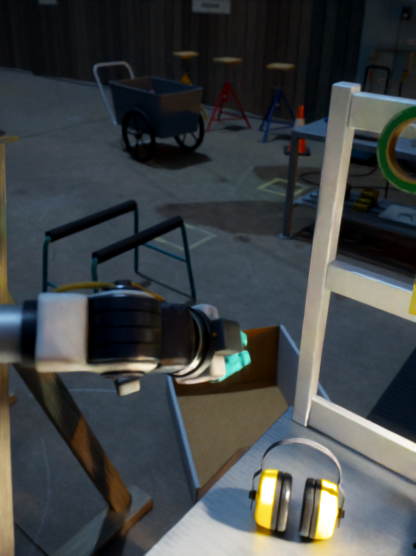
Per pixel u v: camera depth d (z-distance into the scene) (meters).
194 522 0.902
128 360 0.431
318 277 0.941
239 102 6.900
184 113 5.032
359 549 0.861
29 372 1.291
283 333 2.251
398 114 0.691
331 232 0.893
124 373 0.433
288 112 6.505
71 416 1.457
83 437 1.524
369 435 1.006
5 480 1.274
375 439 1.000
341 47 5.821
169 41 7.262
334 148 0.835
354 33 5.681
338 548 0.863
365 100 0.782
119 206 2.908
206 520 0.906
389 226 3.349
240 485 0.969
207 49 6.928
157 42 7.403
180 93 4.899
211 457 2.039
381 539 0.877
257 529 0.892
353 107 0.797
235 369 0.598
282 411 2.258
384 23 5.207
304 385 1.054
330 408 1.044
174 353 0.479
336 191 0.860
